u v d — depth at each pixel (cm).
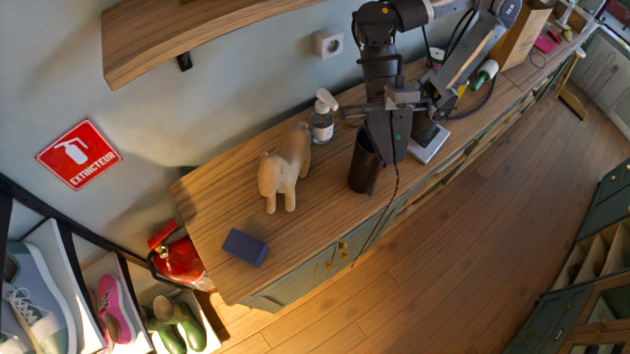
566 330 80.3
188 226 59.5
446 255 147.8
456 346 122.2
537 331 99.7
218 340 118.0
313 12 55.8
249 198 63.2
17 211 39.4
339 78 80.6
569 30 114.0
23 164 35.2
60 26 26.2
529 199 165.0
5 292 30.0
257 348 123.7
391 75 38.6
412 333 127.5
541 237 150.8
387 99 37.8
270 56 59.5
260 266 55.8
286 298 107.9
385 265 145.9
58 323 36.4
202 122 62.3
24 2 19.9
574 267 127.3
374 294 138.3
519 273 140.1
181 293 130.7
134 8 27.9
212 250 57.1
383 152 42.3
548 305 111.4
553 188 169.6
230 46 51.1
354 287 140.3
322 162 68.0
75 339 39.0
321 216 61.4
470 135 73.3
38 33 24.3
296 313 133.4
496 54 88.3
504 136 191.9
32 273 37.1
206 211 61.4
